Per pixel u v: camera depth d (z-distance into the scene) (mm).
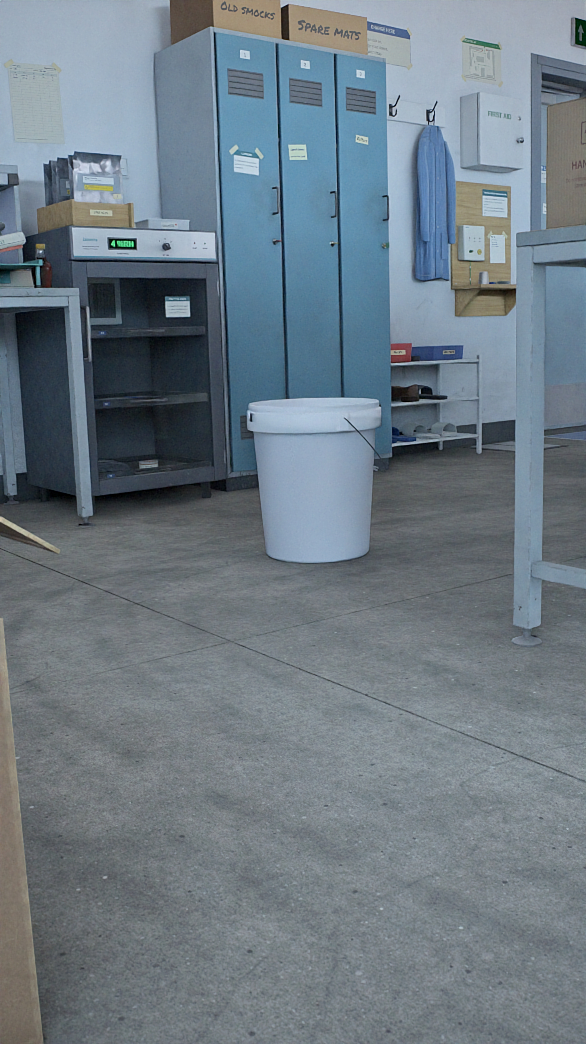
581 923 1058
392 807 1340
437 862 1195
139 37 4115
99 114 4057
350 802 1358
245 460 4139
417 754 1507
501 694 1745
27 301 3229
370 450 2812
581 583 1884
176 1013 935
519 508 1976
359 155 4288
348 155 4254
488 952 1015
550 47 5579
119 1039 901
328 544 2781
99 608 2391
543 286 1897
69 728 1649
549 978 968
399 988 963
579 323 6315
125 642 2115
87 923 1088
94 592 2545
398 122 4992
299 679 1855
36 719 1692
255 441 2839
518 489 1971
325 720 1653
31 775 1471
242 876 1177
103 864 1213
